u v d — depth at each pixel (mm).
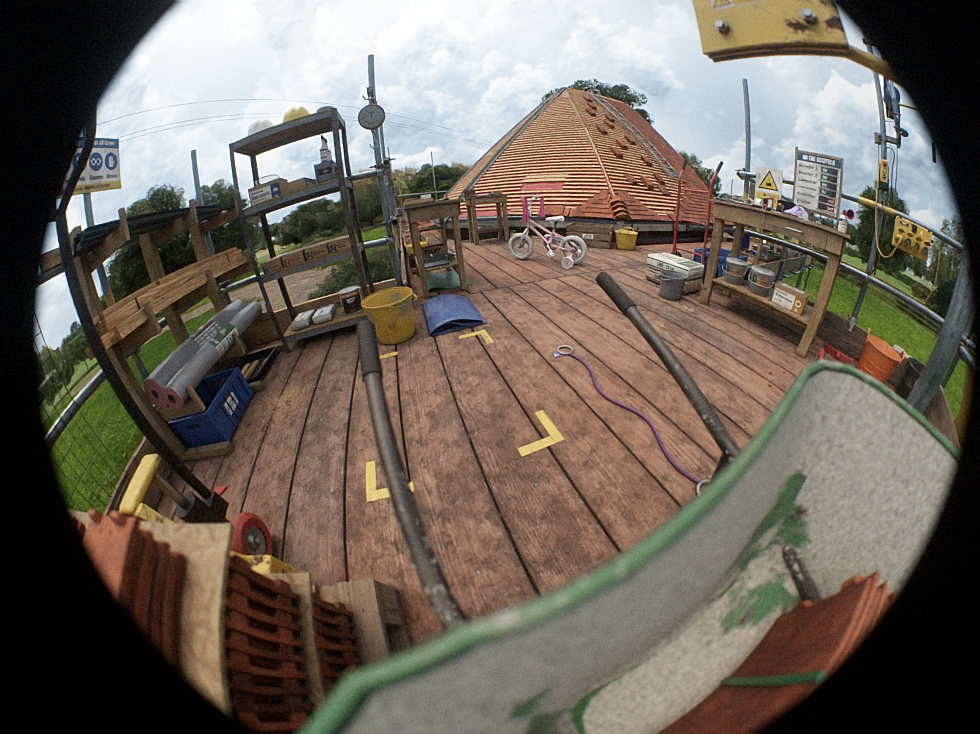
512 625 71
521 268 2679
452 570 502
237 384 975
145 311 409
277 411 998
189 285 678
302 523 562
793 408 157
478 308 1860
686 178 4738
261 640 100
